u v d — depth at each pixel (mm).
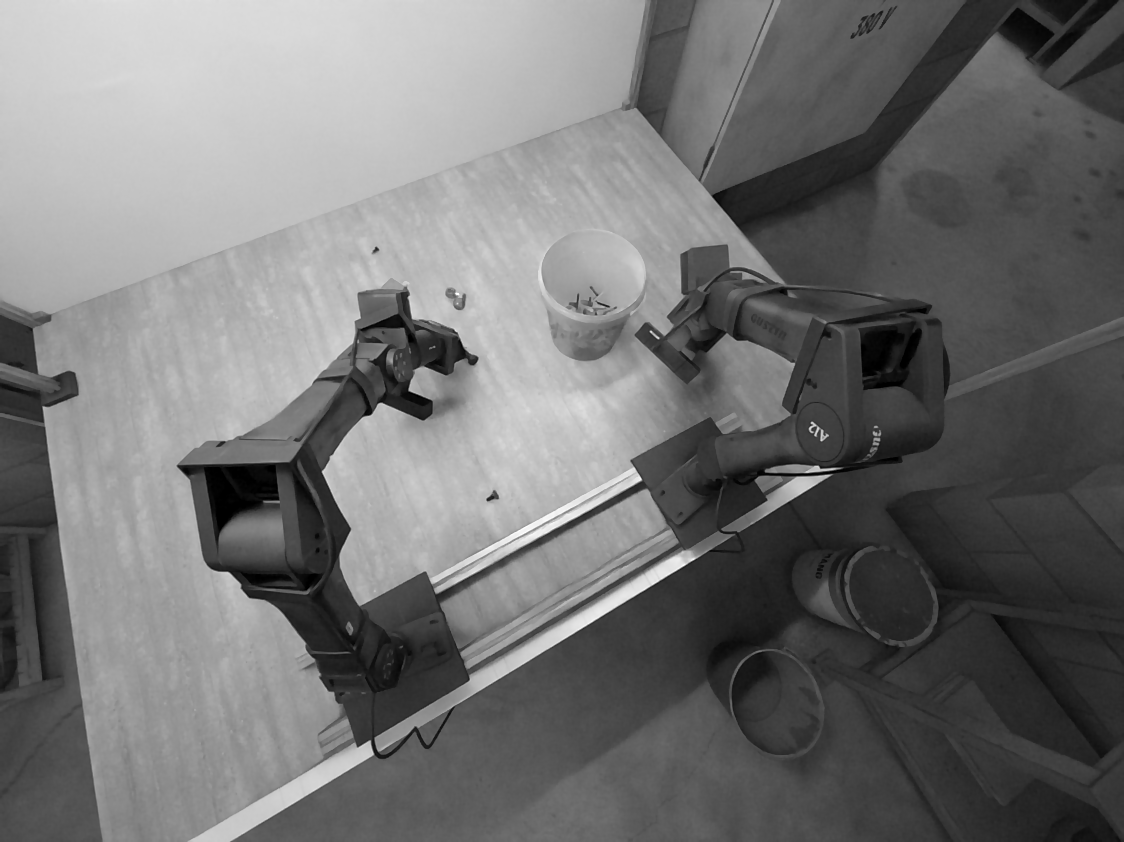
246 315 814
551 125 988
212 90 638
